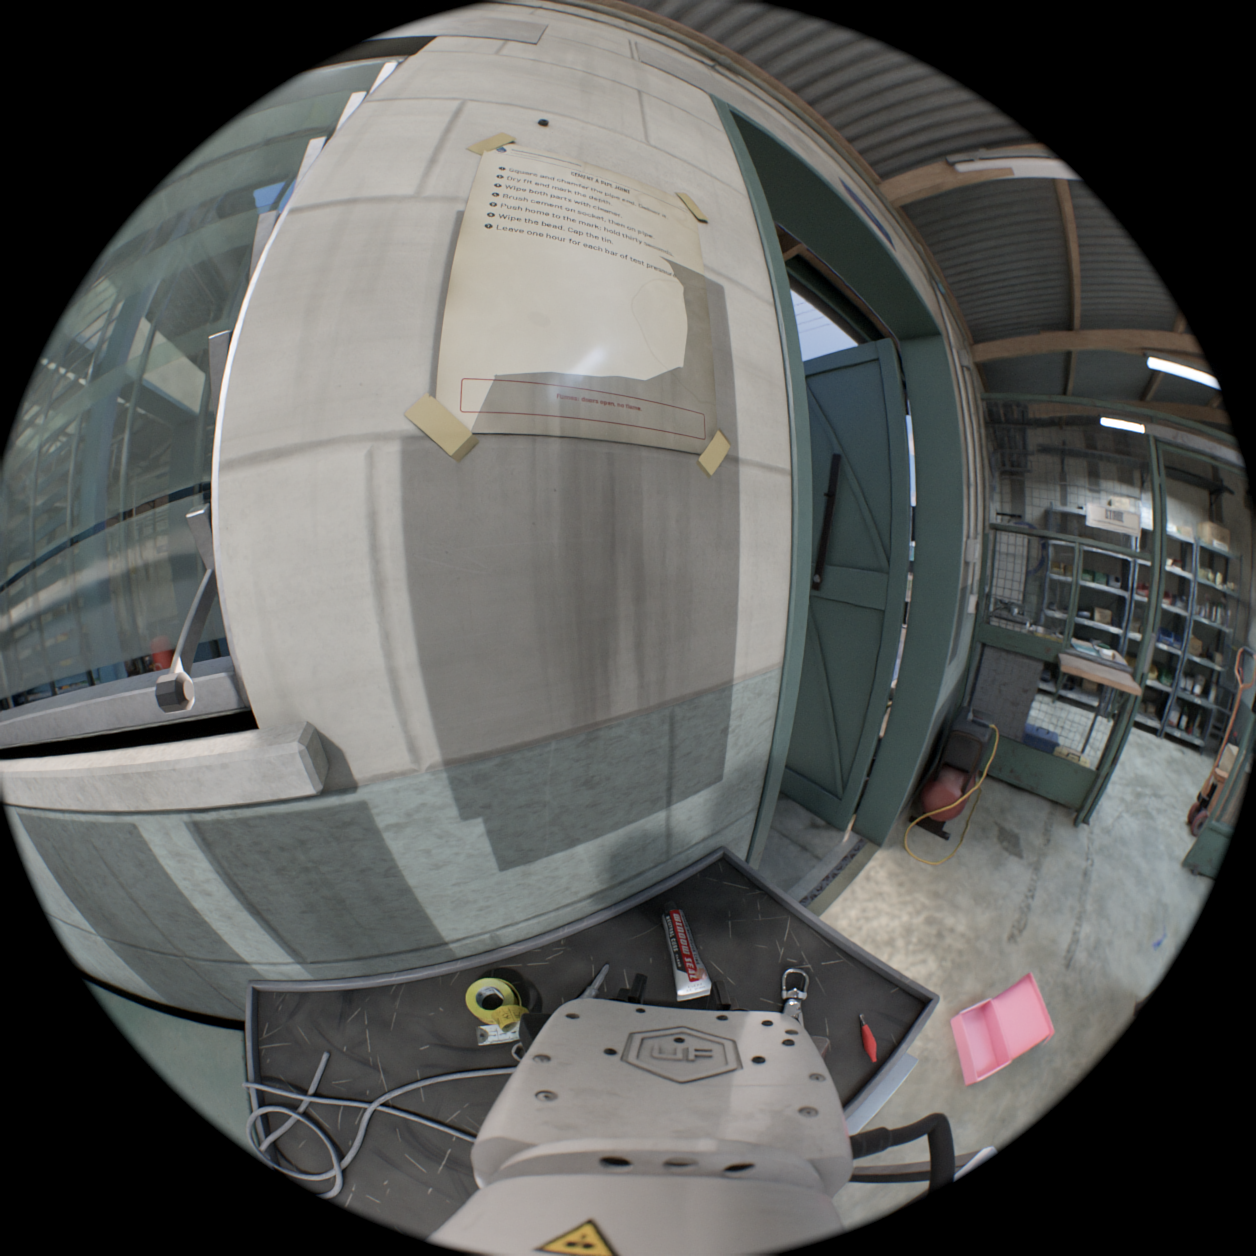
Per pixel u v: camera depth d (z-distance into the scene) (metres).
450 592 0.194
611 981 0.239
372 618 0.173
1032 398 0.832
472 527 0.193
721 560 0.295
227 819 0.127
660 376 0.228
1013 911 0.600
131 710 0.095
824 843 1.365
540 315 0.175
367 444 0.151
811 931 0.266
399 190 0.090
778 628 0.356
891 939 0.787
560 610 0.232
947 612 0.984
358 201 0.079
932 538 0.992
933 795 1.172
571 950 0.274
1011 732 1.340
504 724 0.228
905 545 1.058
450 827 0.220
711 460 0.266
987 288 0.672
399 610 0.181
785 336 0.279
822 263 0.976
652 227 0.187
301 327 0.105
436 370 0.158
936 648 1.037
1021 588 1.574
